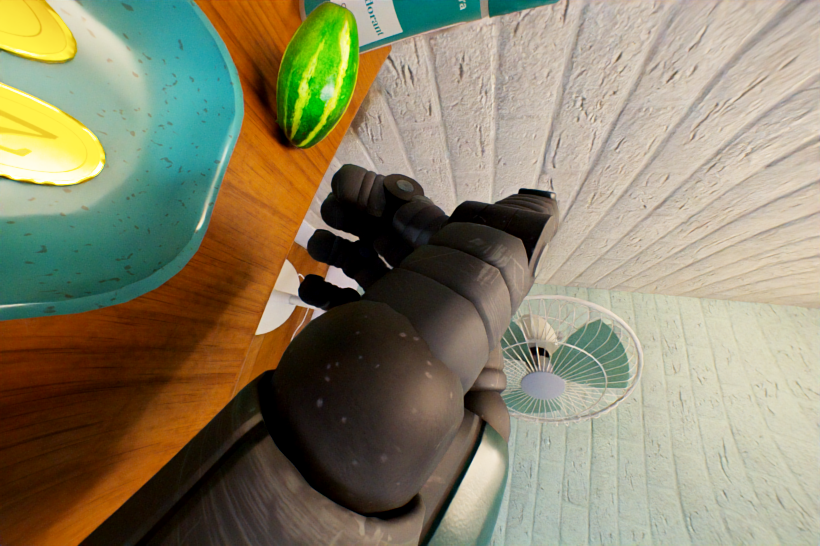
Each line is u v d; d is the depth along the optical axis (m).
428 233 0.062
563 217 0.487
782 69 0.181
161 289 0.077
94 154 0.053
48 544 0.056
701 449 0.547
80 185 0.053
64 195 0.050
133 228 0.062
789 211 0.311
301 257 1.089
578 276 0.764
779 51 0.173
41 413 0.052
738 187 0.296
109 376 0.063
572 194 0.415
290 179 0.134
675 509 0.515
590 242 0.550
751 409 0.545
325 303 0.089
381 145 0.404
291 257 1.030
